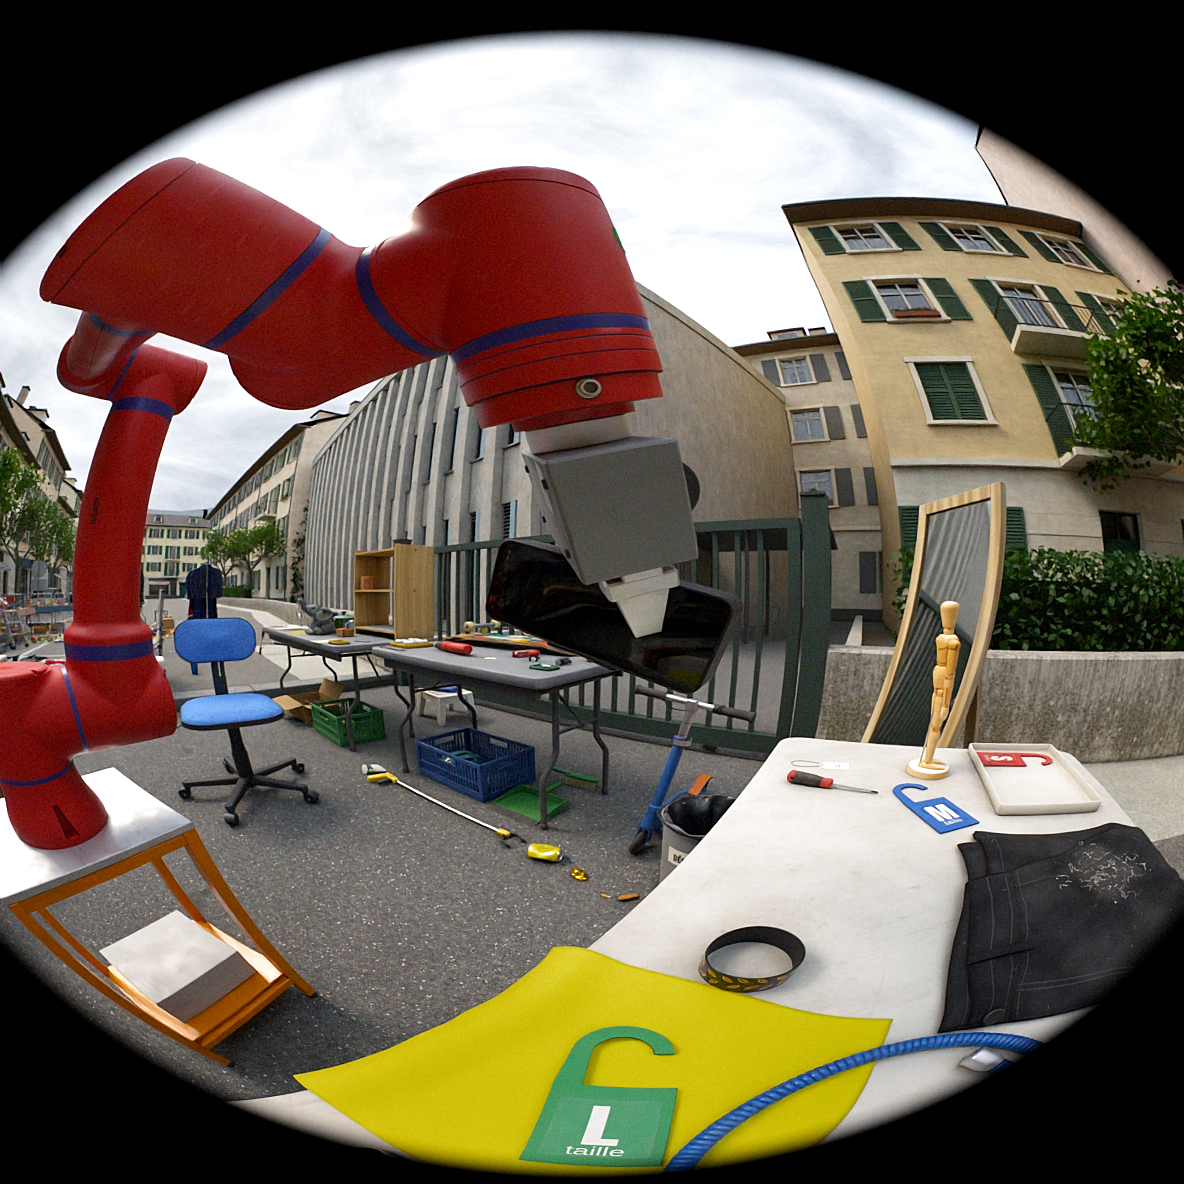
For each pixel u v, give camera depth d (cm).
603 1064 8.4
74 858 16.6
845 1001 10.9
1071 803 22.3
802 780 47.9
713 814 108.2
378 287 13.2
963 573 85.3
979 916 13.4
